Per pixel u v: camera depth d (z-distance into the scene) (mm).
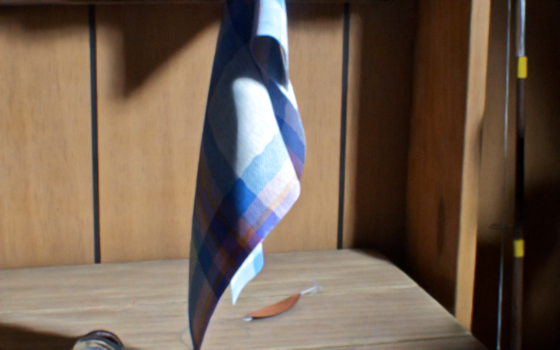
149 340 939
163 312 1004
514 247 1096
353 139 1179
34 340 933
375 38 1159
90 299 1034
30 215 1114
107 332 792
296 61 1144
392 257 1222
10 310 1002
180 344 932
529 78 1212
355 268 1136
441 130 1094
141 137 1123
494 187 1233
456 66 1051
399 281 1099
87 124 1107
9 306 1011
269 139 735
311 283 1089
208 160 755
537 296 1279
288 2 1106
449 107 1072
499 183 1233
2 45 1069
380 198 1202
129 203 1136
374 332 966
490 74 1200
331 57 1152
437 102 1101
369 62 1164
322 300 1041
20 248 1119
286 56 719
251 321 986
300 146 789
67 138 1105
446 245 1094
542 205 1253
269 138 735
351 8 1145
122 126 1116
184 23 1107
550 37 1207
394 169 1199
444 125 1086
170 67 1114
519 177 1086
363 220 1204
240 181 734
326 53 1150
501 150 1224
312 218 1189
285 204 732
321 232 1195
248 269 801
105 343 778
